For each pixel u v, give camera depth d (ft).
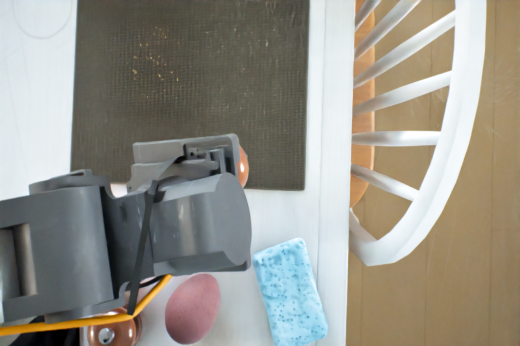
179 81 3.196
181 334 2.971
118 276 1.775
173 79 3.198
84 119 3.197
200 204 1.703
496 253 5.573
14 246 1.678
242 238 1.836
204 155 2.176
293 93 3.184
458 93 2.730
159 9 3.216
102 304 1.714
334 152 3.173
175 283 3.157
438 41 5.670
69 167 3.193
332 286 3.142
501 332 5.540
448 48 5.665
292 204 3.165
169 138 3.184
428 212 2.933
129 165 3.181
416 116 5.643
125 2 3.222
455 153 2.798
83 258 1.638
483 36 2.712
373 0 3.749
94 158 3.186
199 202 1.703
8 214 1.624
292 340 3.047
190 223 1.701
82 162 3.187
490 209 5.591
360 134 3.918
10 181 3.195
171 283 3.157
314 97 3.188
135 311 1.816
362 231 3.651
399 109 5.648
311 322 3.052
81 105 3.201
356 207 5.613
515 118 5.626
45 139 3.202
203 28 3.207
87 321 1.778
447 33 5.672
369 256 3.391
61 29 3.227
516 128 5.622
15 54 3.225
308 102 3.187
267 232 3.160
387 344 5.552
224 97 3.189
